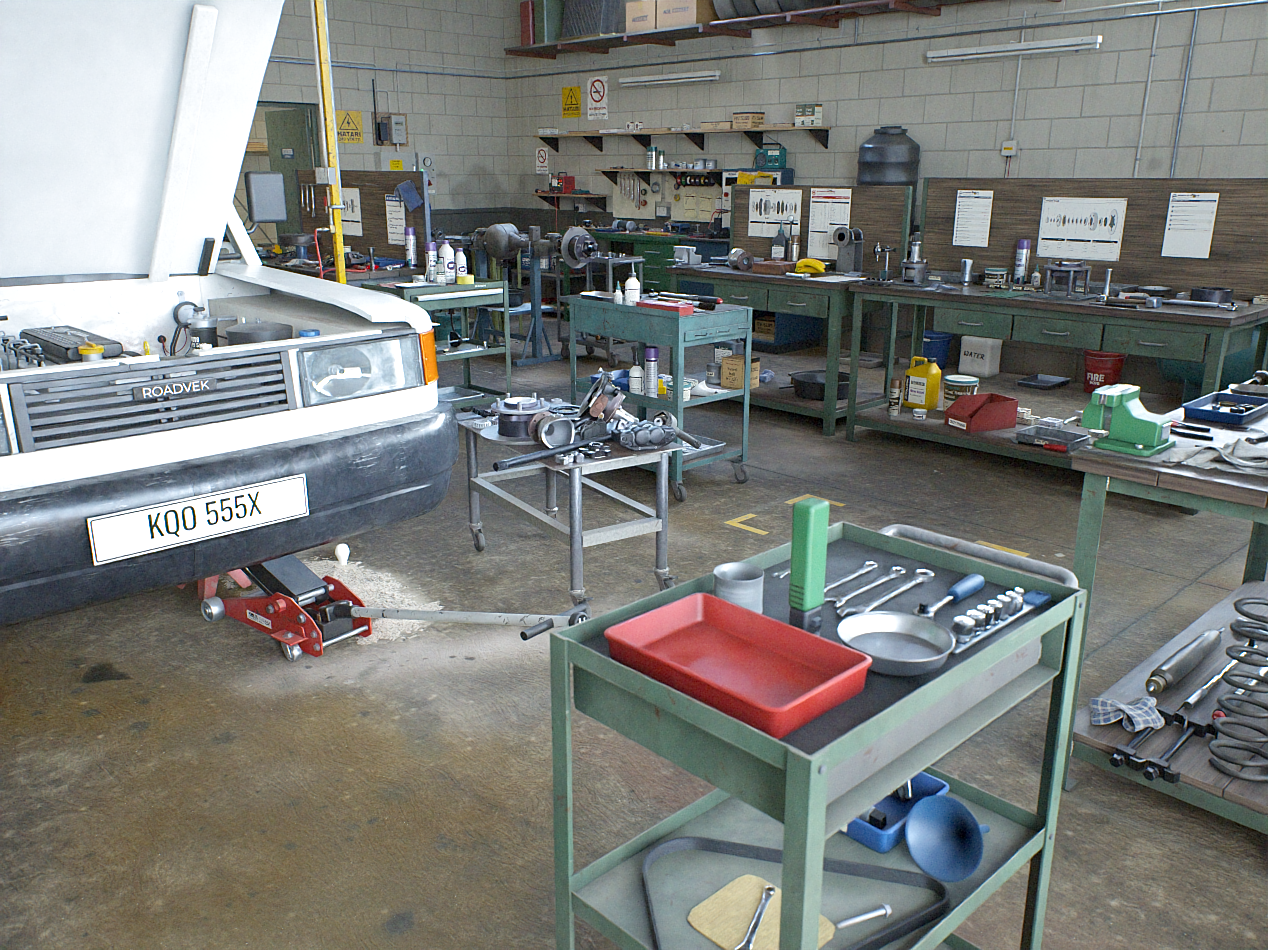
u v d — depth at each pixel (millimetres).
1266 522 2157
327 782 2627
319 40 5512
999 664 1492
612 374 5169
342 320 3229
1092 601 3730
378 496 2968
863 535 1833
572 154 10842
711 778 1288
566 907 1524
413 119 10714
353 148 10326
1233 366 6323
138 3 2809
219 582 3885
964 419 5438
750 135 8949
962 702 1432
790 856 1167
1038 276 5492
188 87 3010
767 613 1548
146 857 2349
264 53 3101
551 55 10683
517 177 11561
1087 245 5379
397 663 3252
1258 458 2276
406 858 2340
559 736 1450
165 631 3478
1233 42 6413
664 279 9320
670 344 4631
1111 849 2381
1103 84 6987
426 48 10652
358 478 2850
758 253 6860
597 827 2448
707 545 4268
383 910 2178
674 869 1608
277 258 6888
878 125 8236
